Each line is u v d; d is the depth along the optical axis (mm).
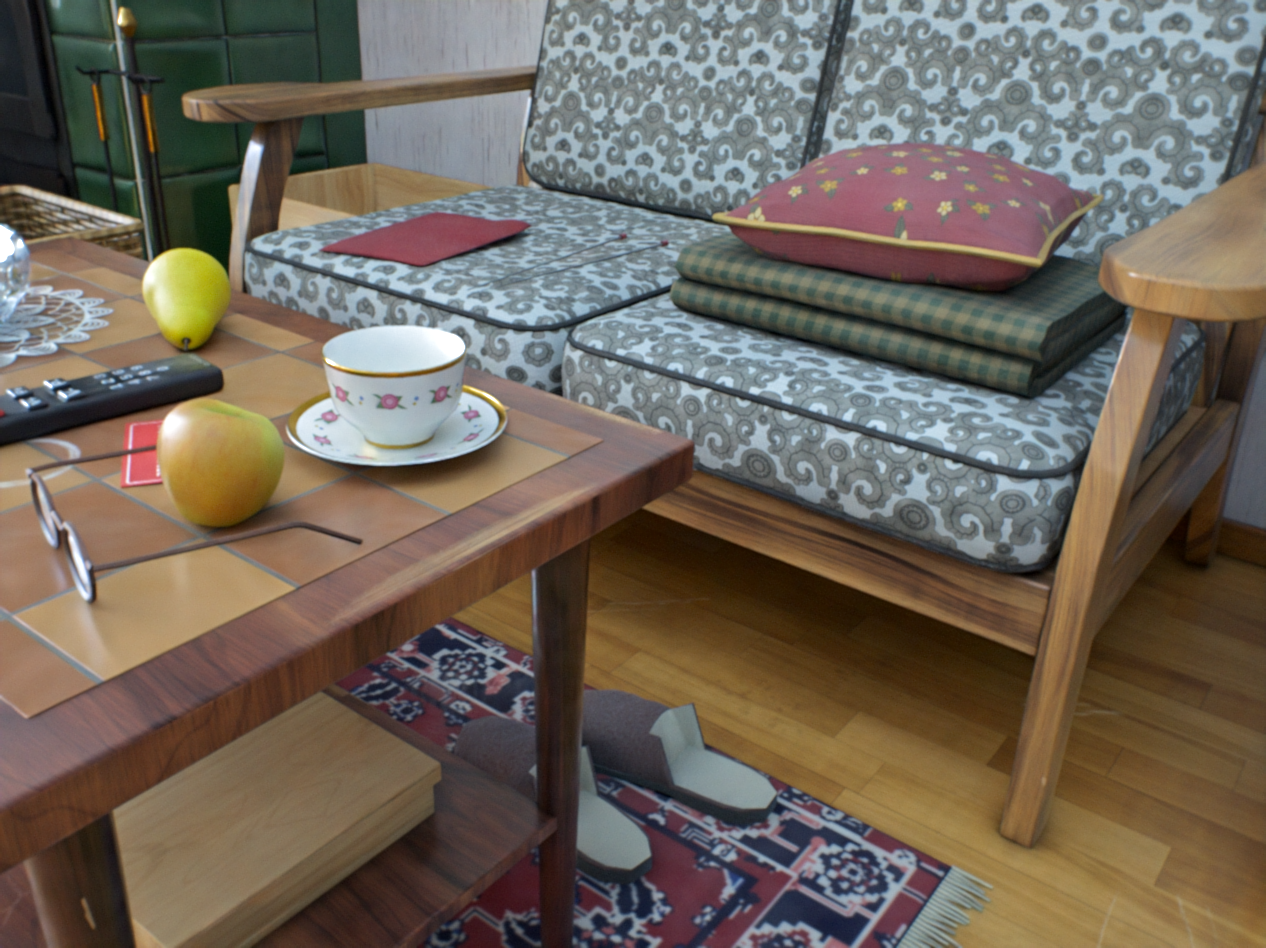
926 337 1157
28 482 681
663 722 1202
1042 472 997
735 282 1261
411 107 2469
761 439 1144
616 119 1838
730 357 1200
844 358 1211
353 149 2565
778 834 1140
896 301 1152
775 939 1020
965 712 1341
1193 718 1345
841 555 1163
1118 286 907
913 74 1551
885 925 1039
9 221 1536
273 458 623
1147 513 1168
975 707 1350
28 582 580
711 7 1725
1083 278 1244
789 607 1538
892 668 1417
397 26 2418
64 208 1472
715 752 1223
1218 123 1350
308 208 2144
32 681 506
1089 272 1271
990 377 1114
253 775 847
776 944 1015
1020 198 1156
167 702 497
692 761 1211
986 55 1496
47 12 2185
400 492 686
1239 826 1181
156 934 712
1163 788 1231
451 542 634
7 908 788
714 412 1171
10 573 587
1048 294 1171
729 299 1277
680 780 1183
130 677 513
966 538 1042
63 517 643
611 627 1479
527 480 709
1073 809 1196
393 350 763
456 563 614
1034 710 1078
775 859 1109
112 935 560
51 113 2267
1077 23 1427
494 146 2359
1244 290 860
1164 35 1372
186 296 886
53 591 573
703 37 1739
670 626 1486
